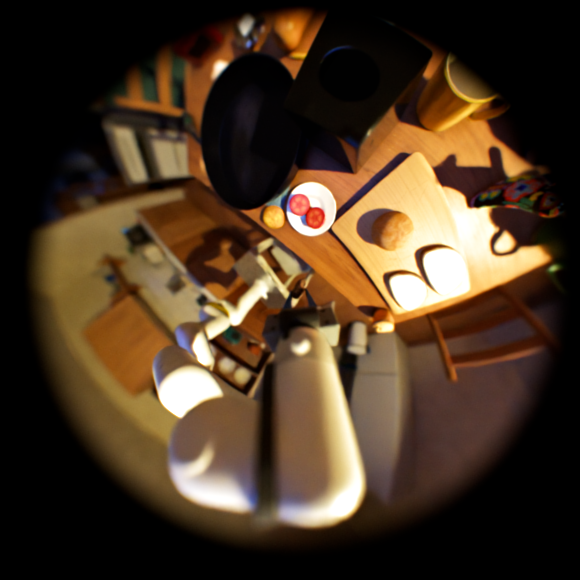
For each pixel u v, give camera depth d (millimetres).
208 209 1399
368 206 199
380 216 189
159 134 366
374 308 390
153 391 522
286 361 98
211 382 136
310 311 149
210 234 1314
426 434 495
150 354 626
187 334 239
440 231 153
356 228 240
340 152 124
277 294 722
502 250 96
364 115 60
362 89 70
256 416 57
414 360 1163
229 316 518
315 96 59
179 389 99
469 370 556
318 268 390
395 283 260
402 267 240
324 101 61
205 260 1132
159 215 983
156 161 475
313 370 86
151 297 991
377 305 375
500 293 180
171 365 115
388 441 497
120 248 839
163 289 1123
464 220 124
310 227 274
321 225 255
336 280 389
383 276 280
